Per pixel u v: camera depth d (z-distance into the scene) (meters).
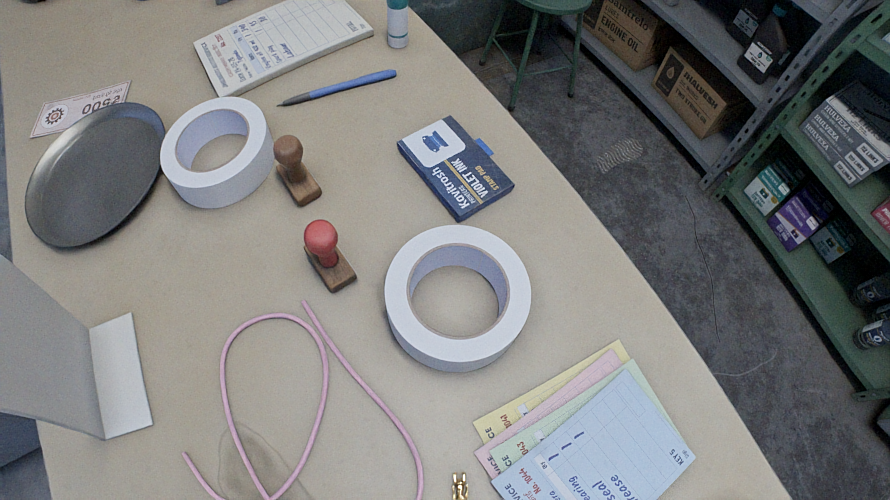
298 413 0.362
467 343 0.356
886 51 0.837
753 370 1.304
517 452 0.352
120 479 0.320
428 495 0.339
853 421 1.226
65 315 0.325
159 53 0.541
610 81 1.810
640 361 0.394
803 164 1.456
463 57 1.815
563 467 0.346
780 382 1.286
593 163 1.613
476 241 0.394
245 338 0.386
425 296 0.411
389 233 0.436
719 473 0.349
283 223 0.436
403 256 0.385
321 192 0.444
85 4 0.602
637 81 1.684
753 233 1.531
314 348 0.386
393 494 0.338
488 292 0.416
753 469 0.349
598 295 0.419
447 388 0.378
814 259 1.384
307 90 0.511
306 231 0.360
